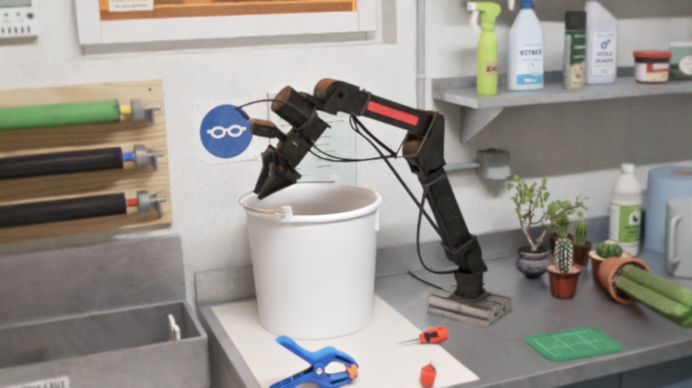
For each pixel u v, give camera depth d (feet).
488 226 7.582
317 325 5.852
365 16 6.884
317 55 6.634
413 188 7.212
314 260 5.699
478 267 6.105
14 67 5.831
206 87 6.365
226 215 6.646
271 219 5.661
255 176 6.664
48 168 5.780
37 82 5.909
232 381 5.700
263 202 6.368
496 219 7.597
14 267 6.033
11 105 5.823
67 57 6.225
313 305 5.803
